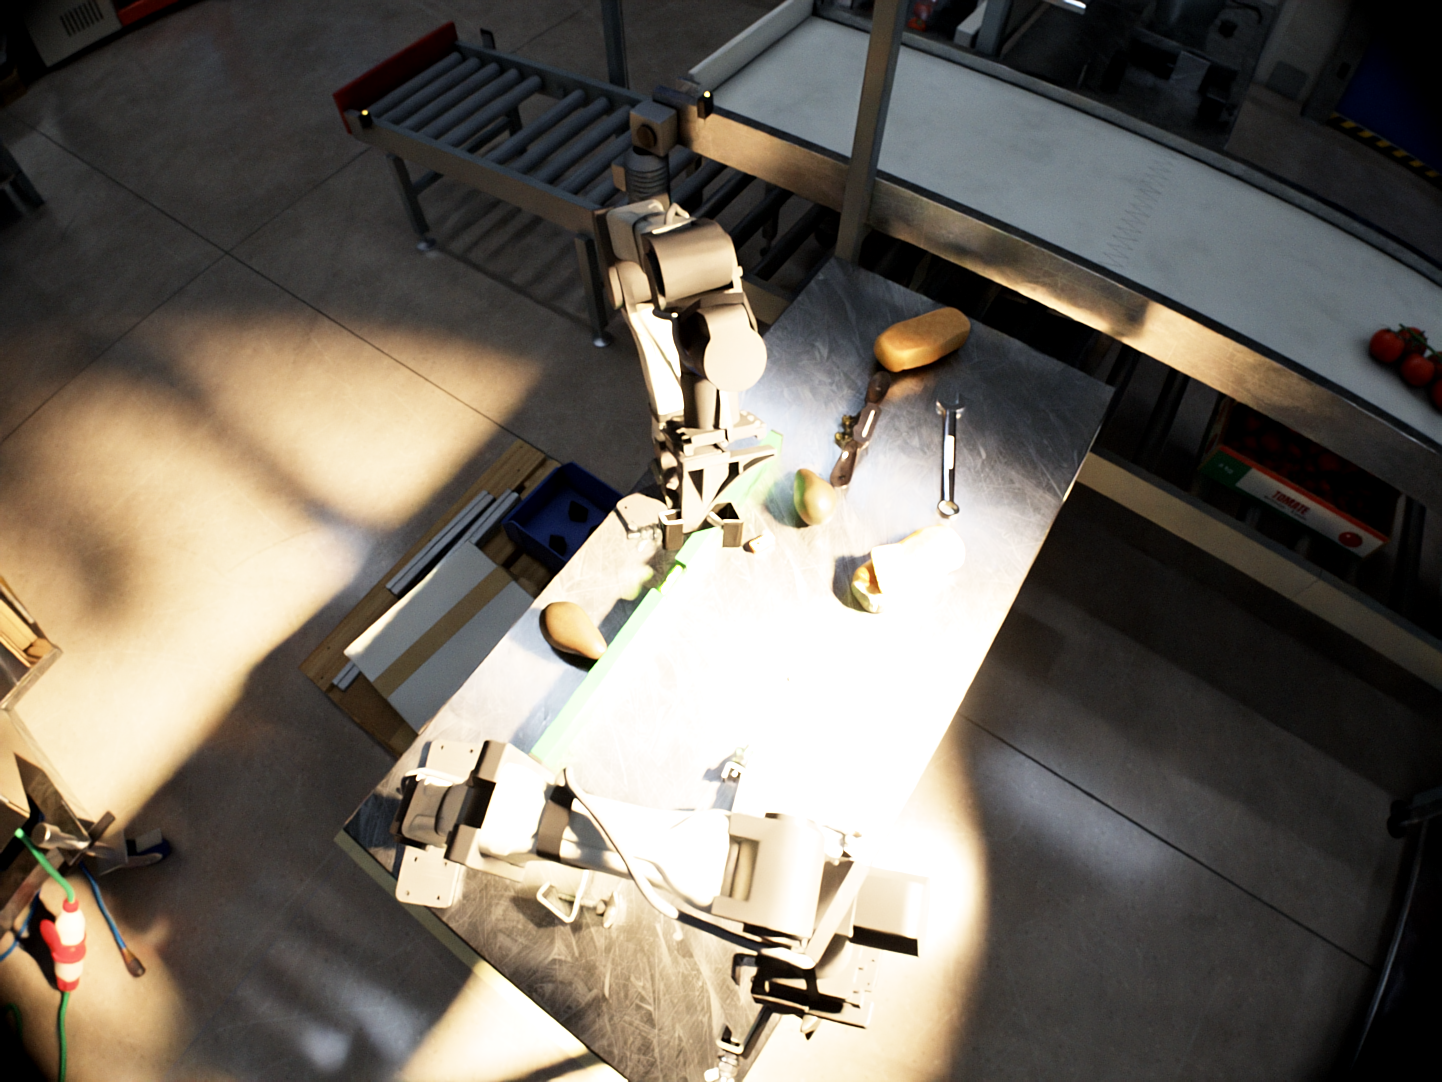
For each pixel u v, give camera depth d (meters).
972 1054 1.427
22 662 1.572
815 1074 1.419
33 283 2.649
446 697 1.392
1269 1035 1.398
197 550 2.036
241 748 1.758
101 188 2.939
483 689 1.016
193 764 1.736
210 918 1.561
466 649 1.439
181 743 1.762
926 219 1.346
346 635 1.753
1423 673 1.351
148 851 1.546
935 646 1.037
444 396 2.295
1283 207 1.369
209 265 2.638
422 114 2.299
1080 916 1.552
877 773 0.954
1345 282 1.264
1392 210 2.789
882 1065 1.424
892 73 1.157
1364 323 1.212
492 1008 1.485
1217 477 1.510
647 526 0.730
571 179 2.055
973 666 1.022
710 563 1.106
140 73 3.450
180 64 3.458
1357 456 1.135
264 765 1.738
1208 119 1.690
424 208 2.753
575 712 0.949
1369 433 1.093
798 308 1.360
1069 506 2.070
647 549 1.119
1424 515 1.473
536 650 1.043
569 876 0.898
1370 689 1.778
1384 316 1.222
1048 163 1.419
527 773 0.549
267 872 1.615
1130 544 2.007
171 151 3.043
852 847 0.910
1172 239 1.310
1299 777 1.678
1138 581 1.951
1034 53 1.822
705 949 0.856
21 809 1.245
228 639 1.901
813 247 2.606
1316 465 1.466
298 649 1.887
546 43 3.352
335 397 2.301
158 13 3.825
